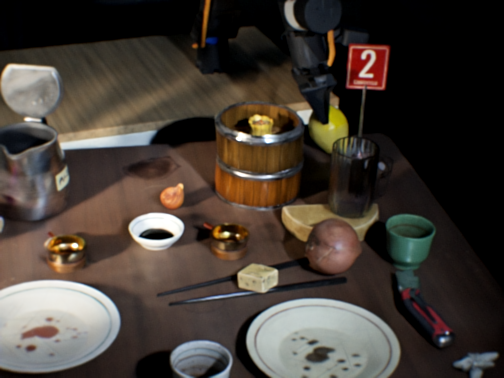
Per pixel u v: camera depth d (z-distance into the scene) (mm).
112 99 1857
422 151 3440
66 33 4274
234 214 1505
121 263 1377
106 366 1185
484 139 3546
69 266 1346
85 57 2030
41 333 1227
